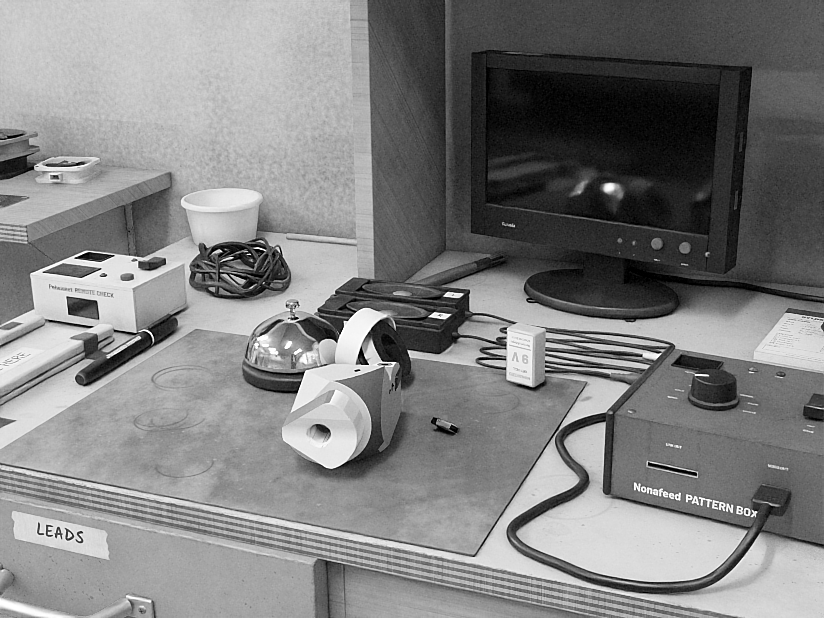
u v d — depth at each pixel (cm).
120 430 84.7
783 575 65.9
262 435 83.6
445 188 125.2
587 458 79.9
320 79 128.3
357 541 70.2
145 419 86.4
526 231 111.0
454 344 100.7
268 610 73.8
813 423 70.7
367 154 106.3
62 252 133.1
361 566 70.7
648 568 66.8
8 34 142.1
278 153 133.2
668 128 100.4
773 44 109.6
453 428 83.1
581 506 73.7
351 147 129.5
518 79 107.2
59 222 121.4
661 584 64.0
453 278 116.7
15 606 77.4
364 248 109.5
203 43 132.4
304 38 127.5
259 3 128.2
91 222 137.4
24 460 80.3
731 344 99.8
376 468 78.5
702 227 101.2
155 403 89.2
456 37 121.0
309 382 77.6
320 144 130.9
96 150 142.6
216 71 132.9
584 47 116.4
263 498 74.8
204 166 137.5
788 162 112.5
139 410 88.0
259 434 83.7
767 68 110.5
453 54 121.7
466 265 118.4
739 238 116.5
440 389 91.0
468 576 68.0
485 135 110.6
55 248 131.9
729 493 70.2
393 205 112.3
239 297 112.6
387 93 107.9
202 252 116.8
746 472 69.3
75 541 78.3
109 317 103.8
